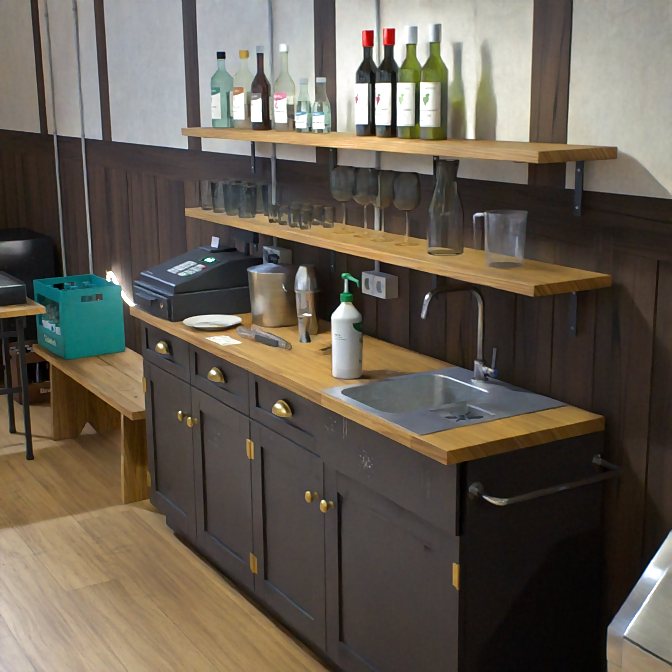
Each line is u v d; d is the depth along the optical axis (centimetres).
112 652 334.2
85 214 598.2
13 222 731.8
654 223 246.2
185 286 377.8
